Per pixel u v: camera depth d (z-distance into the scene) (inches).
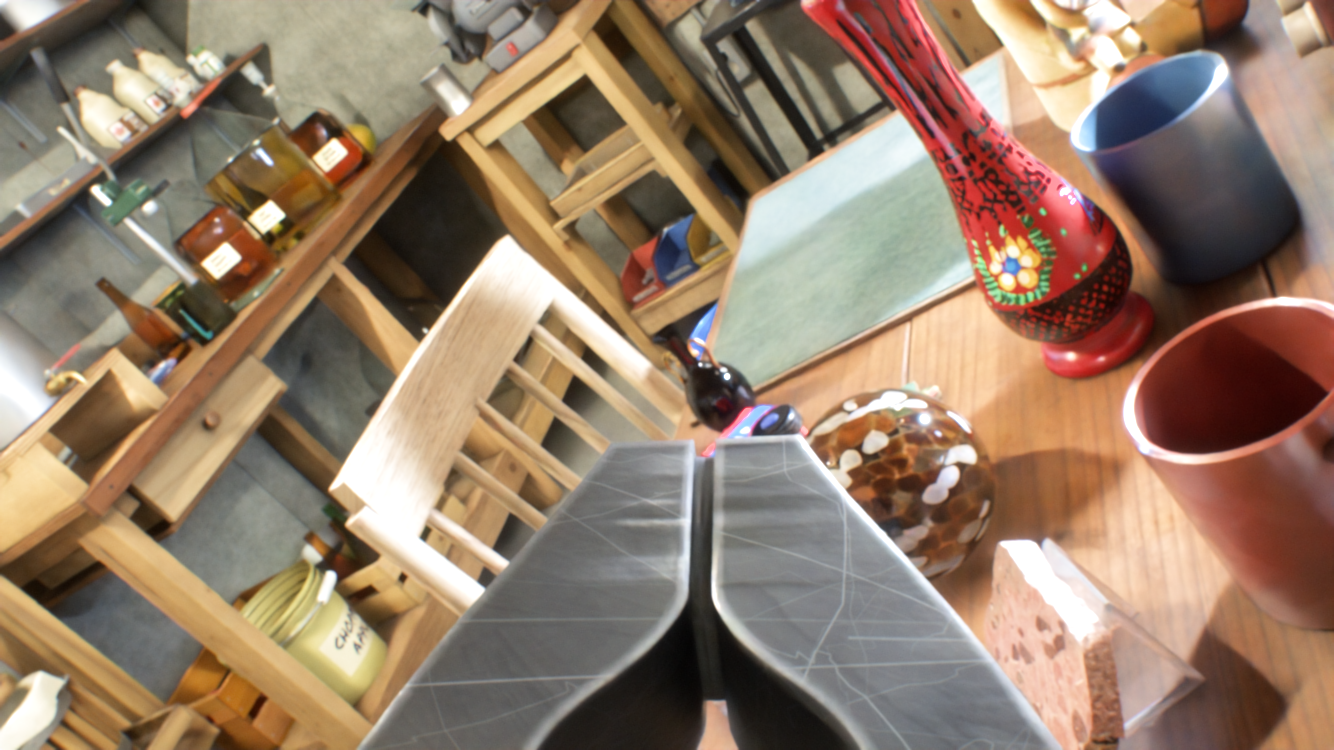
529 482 112.38
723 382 31.65
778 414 27.91
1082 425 23.59
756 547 4.00
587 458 116.72
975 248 23.74
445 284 142.00
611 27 114.15
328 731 84.87
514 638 3.79
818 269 37.45
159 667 98.76
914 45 21.81
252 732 92.14
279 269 100.87
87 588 96.79
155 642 99.41
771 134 121.00
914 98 22.30
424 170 132.93
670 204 128.54
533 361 124.77
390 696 87.97
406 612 96.21
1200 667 17.61
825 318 34.44
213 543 107.73
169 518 79.39
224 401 86.55
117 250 112.93
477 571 100.54
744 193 125.74
